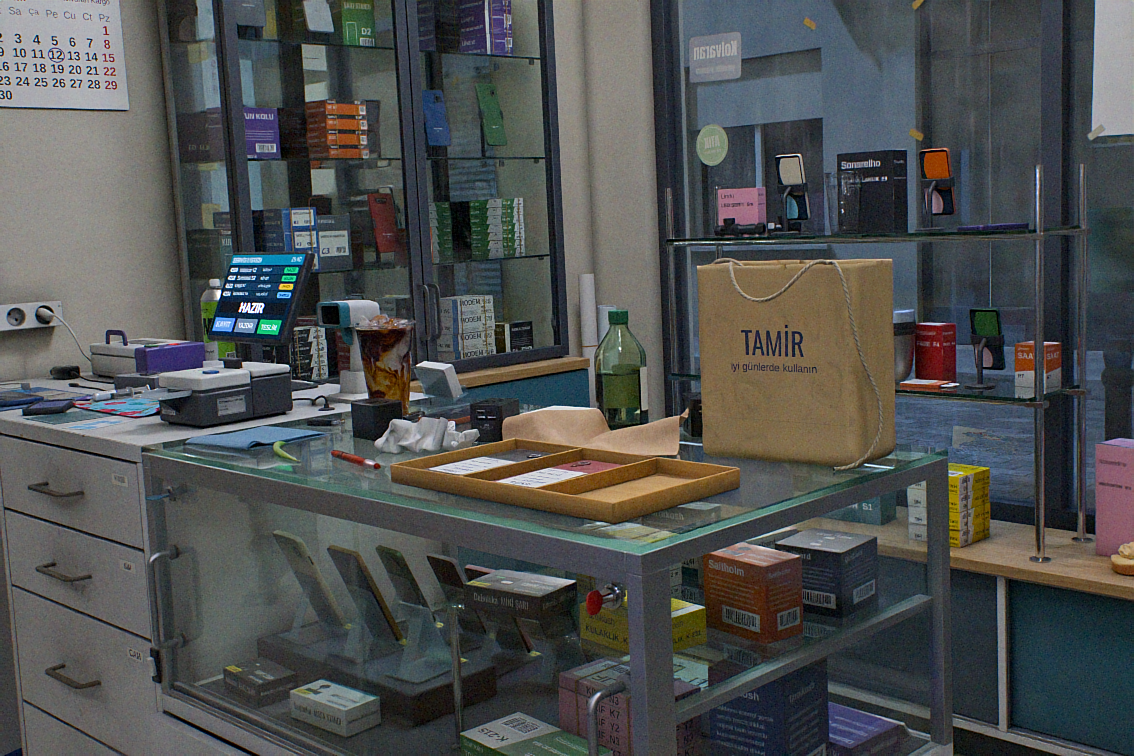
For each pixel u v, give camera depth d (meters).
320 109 3.115
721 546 1.283
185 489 1.839
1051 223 3.037
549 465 1.542
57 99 2.832
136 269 2.982
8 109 2.767
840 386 1.497
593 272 4.019
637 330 3.919
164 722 1.888
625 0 3.798
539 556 1.303
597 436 1.685
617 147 3.888
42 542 2.168
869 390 1.519
